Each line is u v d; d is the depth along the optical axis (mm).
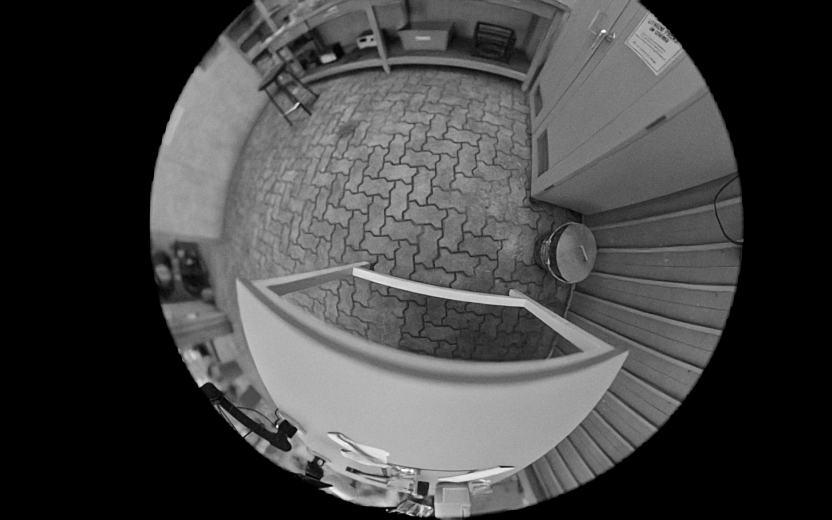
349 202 935
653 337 192
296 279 337
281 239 906
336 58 906
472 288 887
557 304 873
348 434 116
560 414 130
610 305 518
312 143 992
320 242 905
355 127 1004
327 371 146
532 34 731
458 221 928
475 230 923
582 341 277
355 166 964
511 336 850
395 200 939
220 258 839
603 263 658
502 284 891
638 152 229
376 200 938
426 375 164
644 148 202
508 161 975
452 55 925
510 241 921
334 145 988
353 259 897
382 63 962
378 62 945
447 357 833
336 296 867
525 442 117
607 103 260
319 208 930
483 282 891
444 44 857
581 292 766
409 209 934
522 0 260
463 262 903
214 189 673
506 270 899
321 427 111
